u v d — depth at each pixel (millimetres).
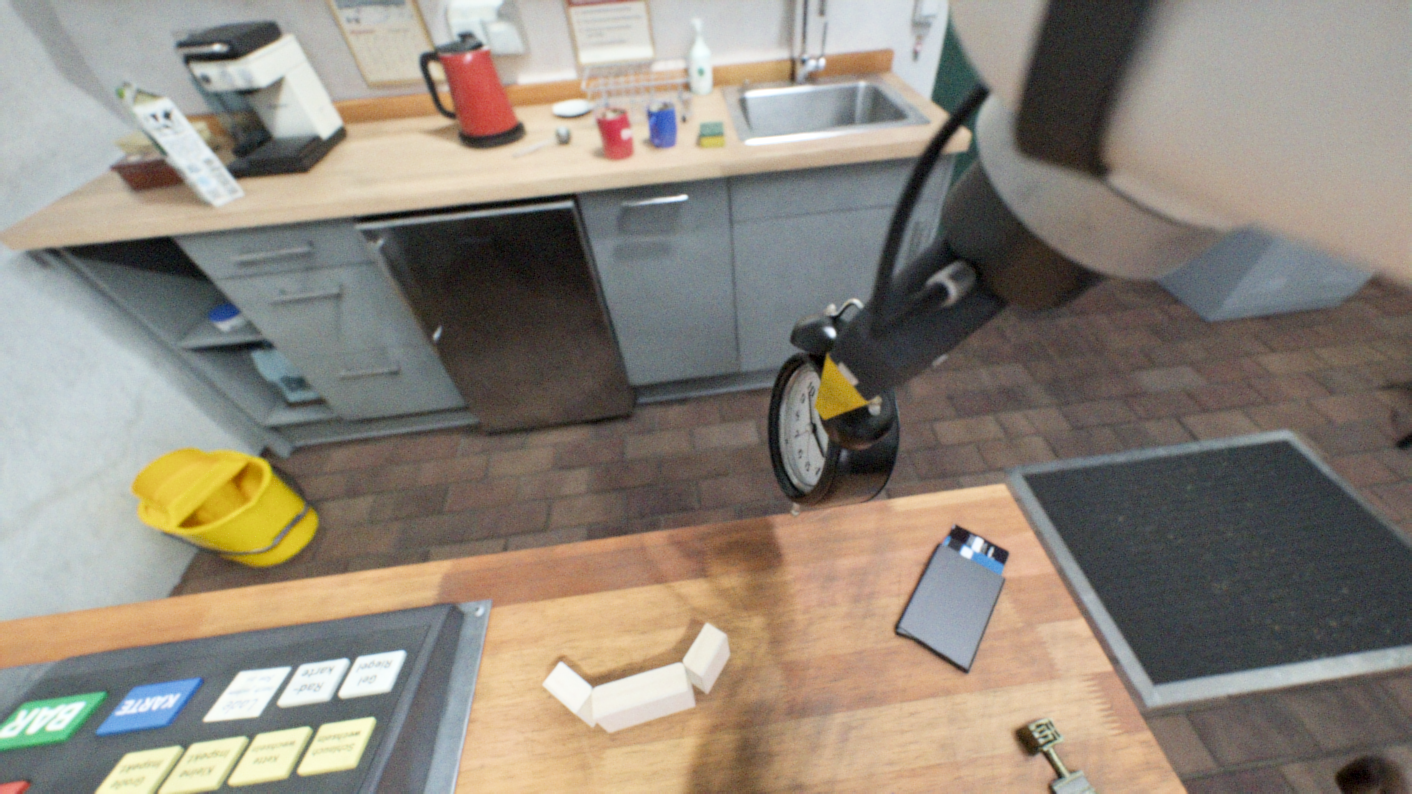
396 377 1651
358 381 1643
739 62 1617
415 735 367
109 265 1351
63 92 1375
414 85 1563
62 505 1296
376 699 369
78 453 1343
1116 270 139
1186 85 64
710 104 1522
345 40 1464
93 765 346
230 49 1144
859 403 222
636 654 432
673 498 1657
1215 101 62
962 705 394
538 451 1823
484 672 429
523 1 1449
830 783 366
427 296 1407
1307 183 57
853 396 223
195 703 378
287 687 382
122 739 360
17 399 1241
